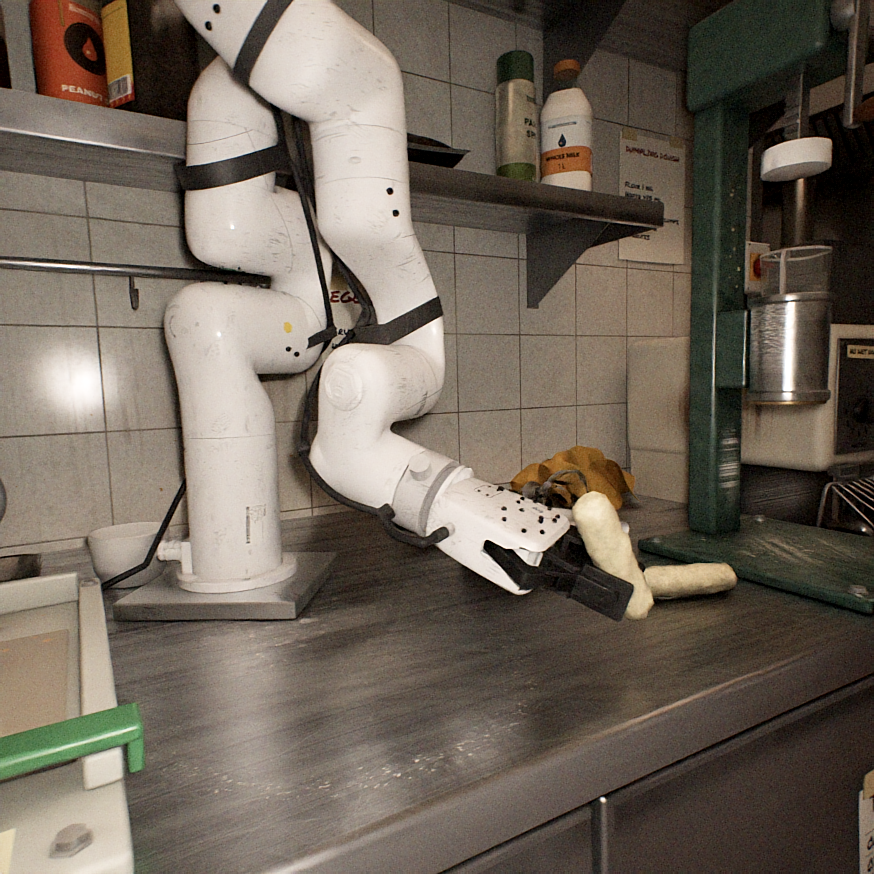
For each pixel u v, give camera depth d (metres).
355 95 0.510
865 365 1.067
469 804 0.350
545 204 0.969
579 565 0.492
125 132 0.684
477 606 0.628
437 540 0.494
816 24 0.661
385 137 0.535
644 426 1.351
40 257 0.880
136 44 0.717
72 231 0.896
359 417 0.546
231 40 0.491
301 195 0.652
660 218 1.093
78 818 0.305
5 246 0.860
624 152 1.394
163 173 0.867
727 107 0.779
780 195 3.406
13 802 0.319
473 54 1.196
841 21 0.653
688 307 1.539
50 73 0.757
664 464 1.318
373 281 0.622
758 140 1.507
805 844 0.521
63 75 0.757
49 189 0.880
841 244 2.623
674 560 0.768
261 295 0.669
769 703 0.483
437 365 0.626
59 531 0.912
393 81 0.538
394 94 0.540
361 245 0.564
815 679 0.511
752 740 0.480
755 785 0.482
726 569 0.640
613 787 0.406
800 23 0.674
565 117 1.089
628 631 0.557
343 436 0.560
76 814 0.308
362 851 0.318
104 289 0.919
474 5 1.170
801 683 0.502
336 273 1.090
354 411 0.545
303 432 0.601
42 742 0.316
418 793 0.348
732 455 0.831
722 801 0.464
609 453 1.442
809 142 0.696
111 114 0.677
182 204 0.963
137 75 0.720
